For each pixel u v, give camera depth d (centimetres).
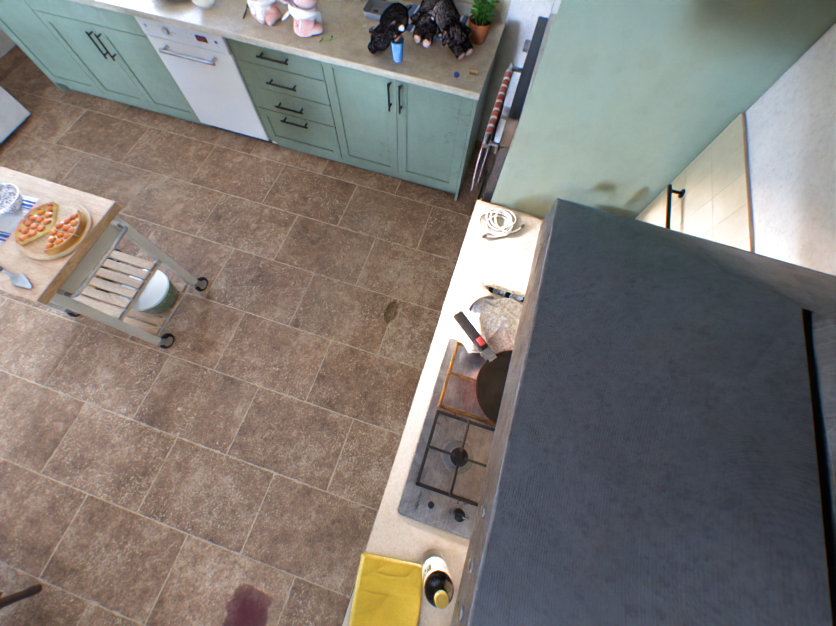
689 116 94.8
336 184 264.3
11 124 265.9
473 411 117.2
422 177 250.6
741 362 34.8
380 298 230.8
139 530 178.0
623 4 78.2
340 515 183.8
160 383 205.7
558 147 116.0
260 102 233.6
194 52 210.9
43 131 274.6
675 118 96.4
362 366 213.6
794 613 25.9
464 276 136.6
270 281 232.6
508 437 44.0
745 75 82.7
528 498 39.6
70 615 164.0
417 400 118.5
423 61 183.0
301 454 194.1
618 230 49.4
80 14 212.8
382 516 105.4
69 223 139.2
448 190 263.0
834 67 67.5
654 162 110.1
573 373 43.5
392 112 208.6
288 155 273.3
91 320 218.4
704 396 35.2
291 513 183.4
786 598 26.4
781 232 68.7
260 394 205.4
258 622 165.9
